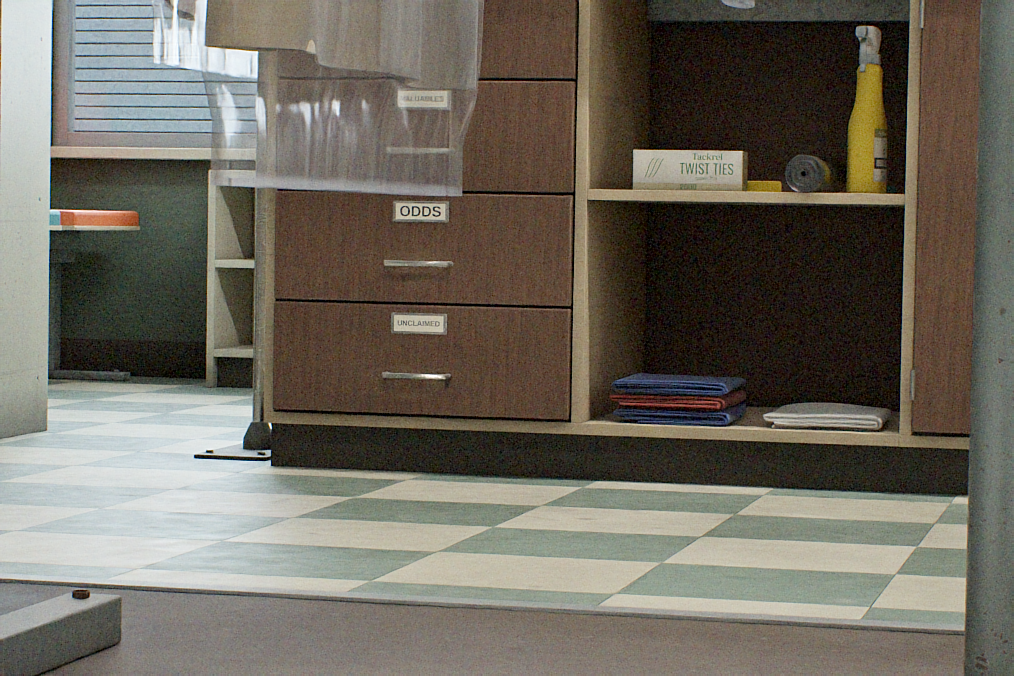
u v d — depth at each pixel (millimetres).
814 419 4476
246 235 6999
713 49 4991
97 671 2558
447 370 4544
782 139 4967
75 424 5527
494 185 4511
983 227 2188
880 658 2719
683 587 3219
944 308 4337
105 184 7201
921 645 2809
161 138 7194
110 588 3205
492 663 2645
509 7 4492
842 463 4447
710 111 4997
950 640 2847
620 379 4554
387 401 4572
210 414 5873
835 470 4450
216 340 6798
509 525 3840
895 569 3424
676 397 4505
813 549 3620
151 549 3490
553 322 4495
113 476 4449
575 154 4566
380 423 4597
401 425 4588
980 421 2193
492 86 4505
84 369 7234
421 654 2693
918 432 4437
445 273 4538
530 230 4499
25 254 5231
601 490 4365
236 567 3327
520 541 3650
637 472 4532
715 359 5014
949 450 4403
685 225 5017
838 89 4938
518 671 2601
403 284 4556
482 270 4522
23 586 3128
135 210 7183
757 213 4984
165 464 4680
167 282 7169
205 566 3331
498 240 4513
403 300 4558
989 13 2179
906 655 2741
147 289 7184
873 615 3015
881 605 3096
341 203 4577
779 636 2853
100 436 5241
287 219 4602
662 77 5017
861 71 4466
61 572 3251
